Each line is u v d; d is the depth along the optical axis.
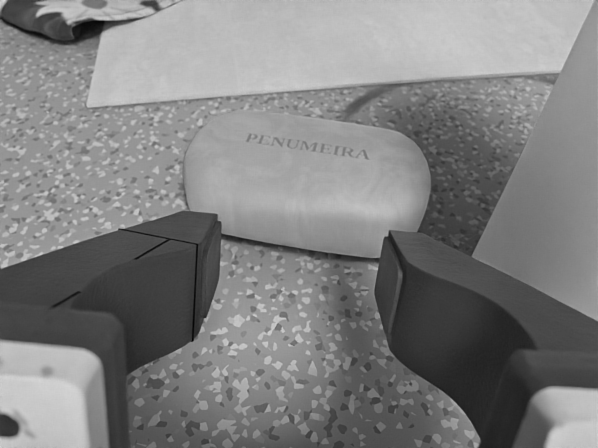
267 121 0.175
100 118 0.222
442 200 0.193
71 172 0.199
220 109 0.228
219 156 0.159
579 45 0.097
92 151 0.207
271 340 0.152
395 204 0.150
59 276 0.073
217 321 0.156
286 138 0.167
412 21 0.284
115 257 0.082
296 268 0.170
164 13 0.283
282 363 0.147
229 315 0.157
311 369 0.146
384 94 0.239
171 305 0.091
